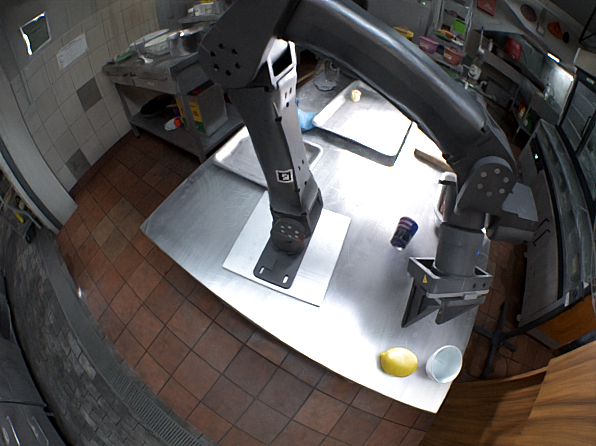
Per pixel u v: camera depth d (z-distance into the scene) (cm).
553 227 95.2
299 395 99.6
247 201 56.7
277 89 20.6
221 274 47.4
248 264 47.4
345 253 50.0
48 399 58.4
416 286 29.8
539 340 87.2
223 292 45.4
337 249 49.2
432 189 59.6
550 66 129.6
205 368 105.2
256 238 50.4
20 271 116.9
